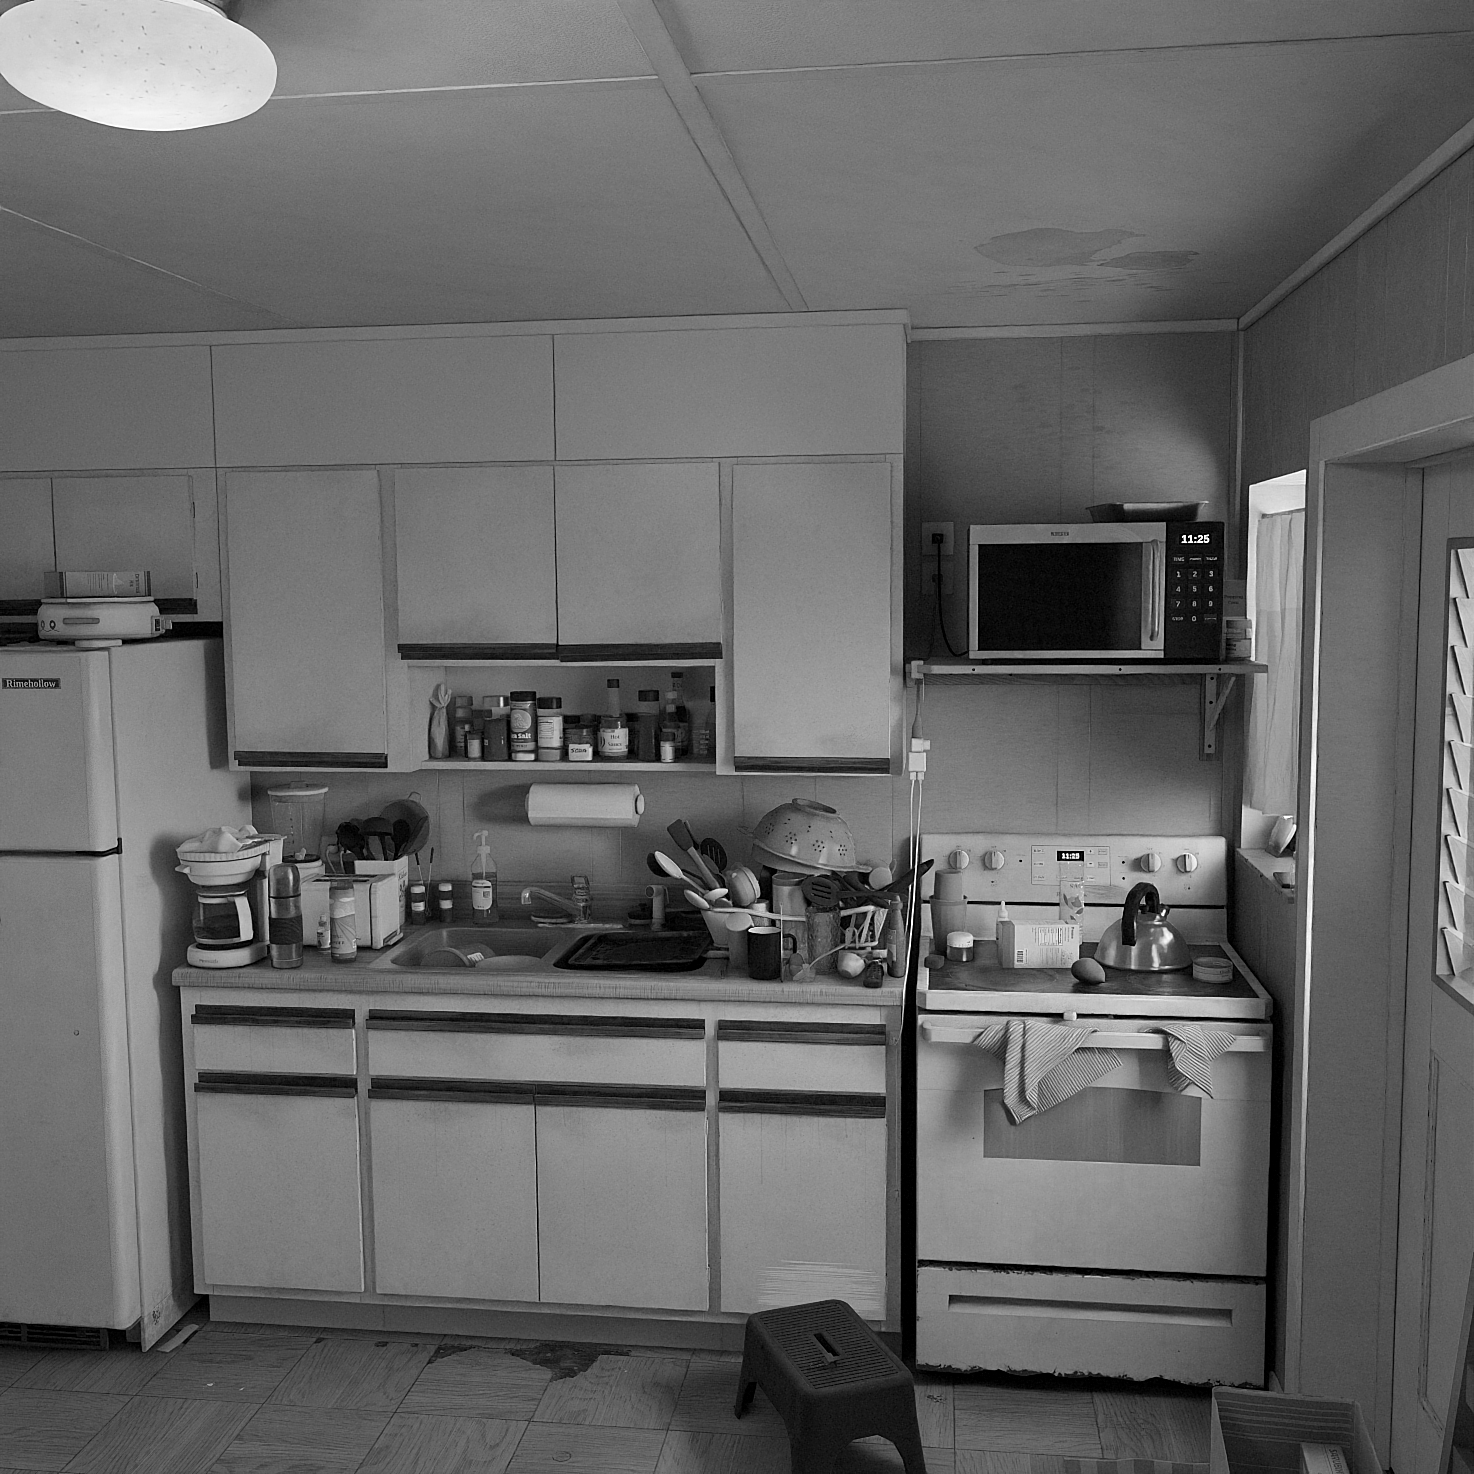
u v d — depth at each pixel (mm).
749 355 3679
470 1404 3462
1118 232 2833
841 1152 3510
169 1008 3788
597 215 2660
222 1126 3708
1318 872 3083
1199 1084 3236
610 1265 3611
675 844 4136
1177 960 3574
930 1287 3473
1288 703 3419
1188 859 3850
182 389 3875
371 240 2838
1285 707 3420
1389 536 3003
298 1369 3624
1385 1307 3139
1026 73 1927
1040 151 2284
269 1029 3667
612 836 4157
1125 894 3888
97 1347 3684
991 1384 3526
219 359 3855
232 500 3868
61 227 2710
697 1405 3448
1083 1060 3339
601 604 3768
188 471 3897
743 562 3713
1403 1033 3080
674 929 4015
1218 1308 3390
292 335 3811
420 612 3832
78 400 3915
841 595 3689
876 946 3777
